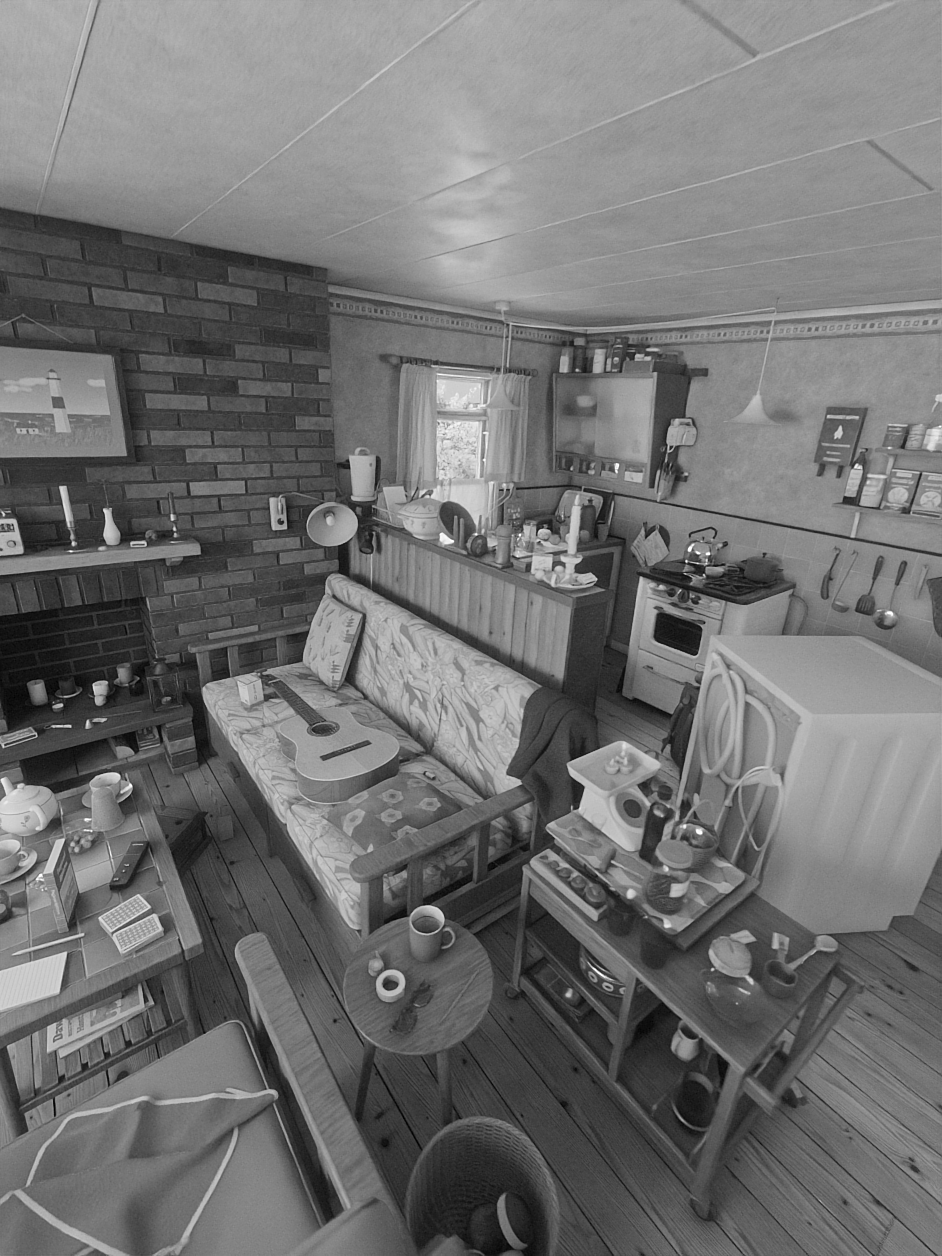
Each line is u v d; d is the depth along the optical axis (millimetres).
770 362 3101
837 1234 1275
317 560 2947
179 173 1500
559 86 997
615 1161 1378
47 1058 1354
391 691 2482
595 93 1014
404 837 1530
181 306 2260
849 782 1777
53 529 2236
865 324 2736
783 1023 1183
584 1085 1529
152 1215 944
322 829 1776
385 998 1224
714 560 3343
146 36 918
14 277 1953
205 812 2243
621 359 3447
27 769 2575
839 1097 1533
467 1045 1610
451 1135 1258
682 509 3667
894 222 1583
